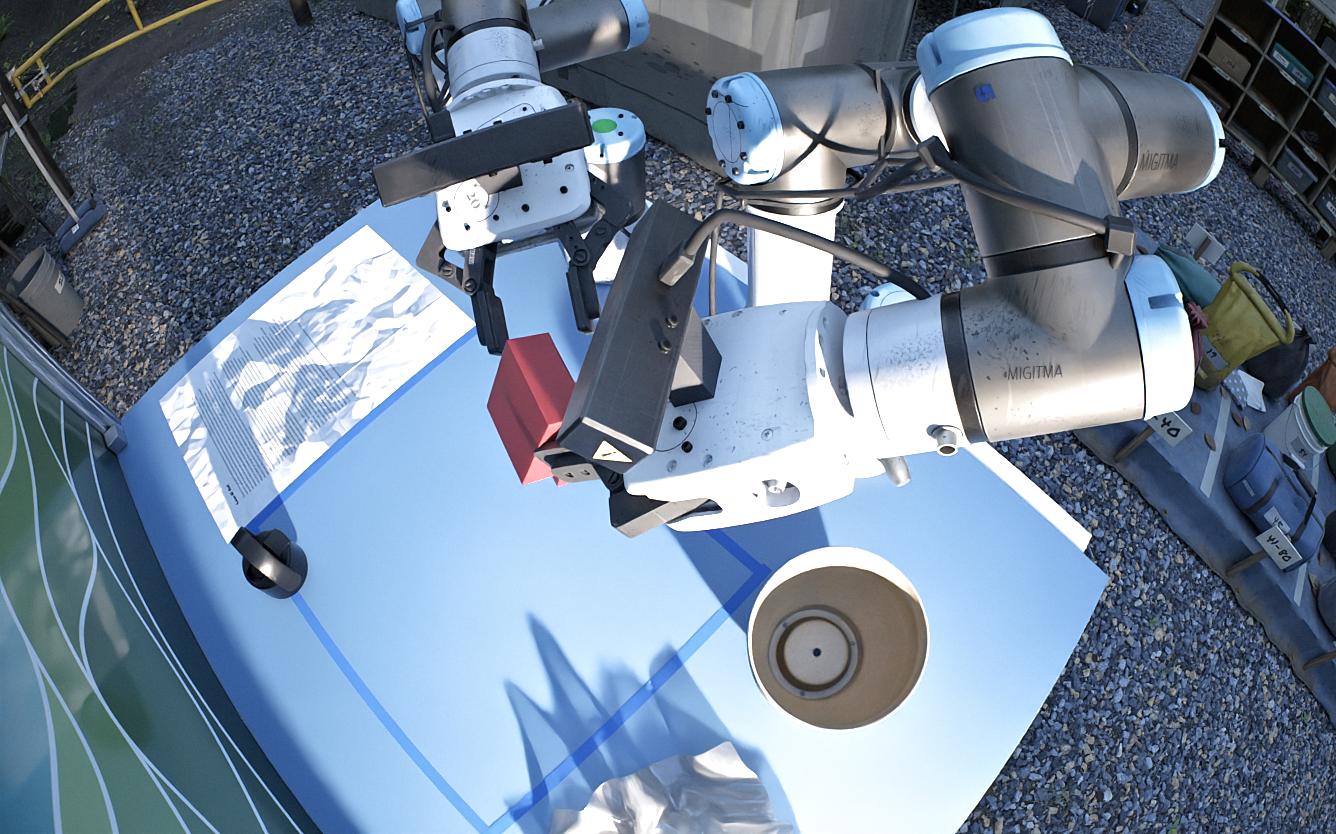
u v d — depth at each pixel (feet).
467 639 1.994
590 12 1.510
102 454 2.126
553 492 2.236
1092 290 0.584
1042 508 2.198
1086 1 10.560
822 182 1.250
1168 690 4.230
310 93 8.395
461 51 1.190
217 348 2.557
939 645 1.968
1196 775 3.777
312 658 1.939
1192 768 3.829
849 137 1.187
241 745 1.662
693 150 6.898
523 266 2.717
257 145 7.742
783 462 0.820
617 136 2.123
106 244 7.091
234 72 9.256
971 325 0.693
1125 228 0.526
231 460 2.287
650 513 0.961
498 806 1.742
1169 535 4.944
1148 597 4.660
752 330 0.954
